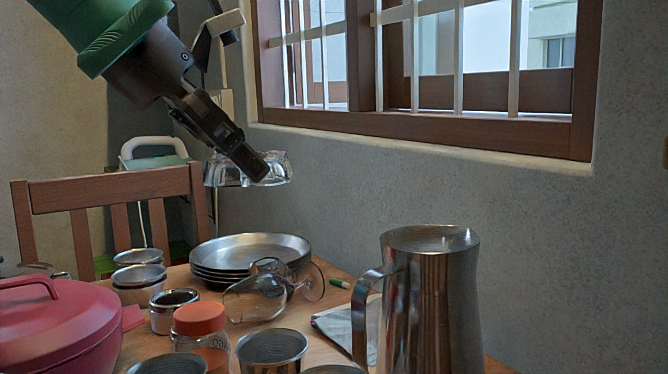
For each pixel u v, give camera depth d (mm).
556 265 609
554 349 627
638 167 511
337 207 1061
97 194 1210
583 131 592
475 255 509
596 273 565
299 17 1219
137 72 462
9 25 1968
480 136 733
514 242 660
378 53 961
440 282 495
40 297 643
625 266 536
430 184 791
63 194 1175
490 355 724
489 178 684
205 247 1049
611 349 561
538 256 630
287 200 1285
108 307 638
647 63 492
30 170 2068
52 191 1163
